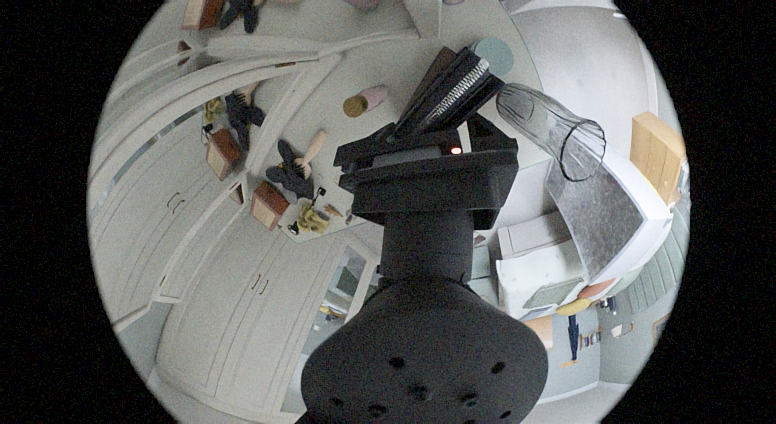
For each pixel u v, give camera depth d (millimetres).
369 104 224
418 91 224
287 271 1247
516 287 905
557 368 1078
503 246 1209
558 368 1061
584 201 517
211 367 366
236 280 871
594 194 433
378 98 233
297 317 1155
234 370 504
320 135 354
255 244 1093
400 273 80
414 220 84
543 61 472
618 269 260
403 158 93
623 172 252
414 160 90
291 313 1126
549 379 1021
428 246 78
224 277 800
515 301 1047
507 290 947
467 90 80
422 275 65
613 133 432
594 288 585
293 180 451
